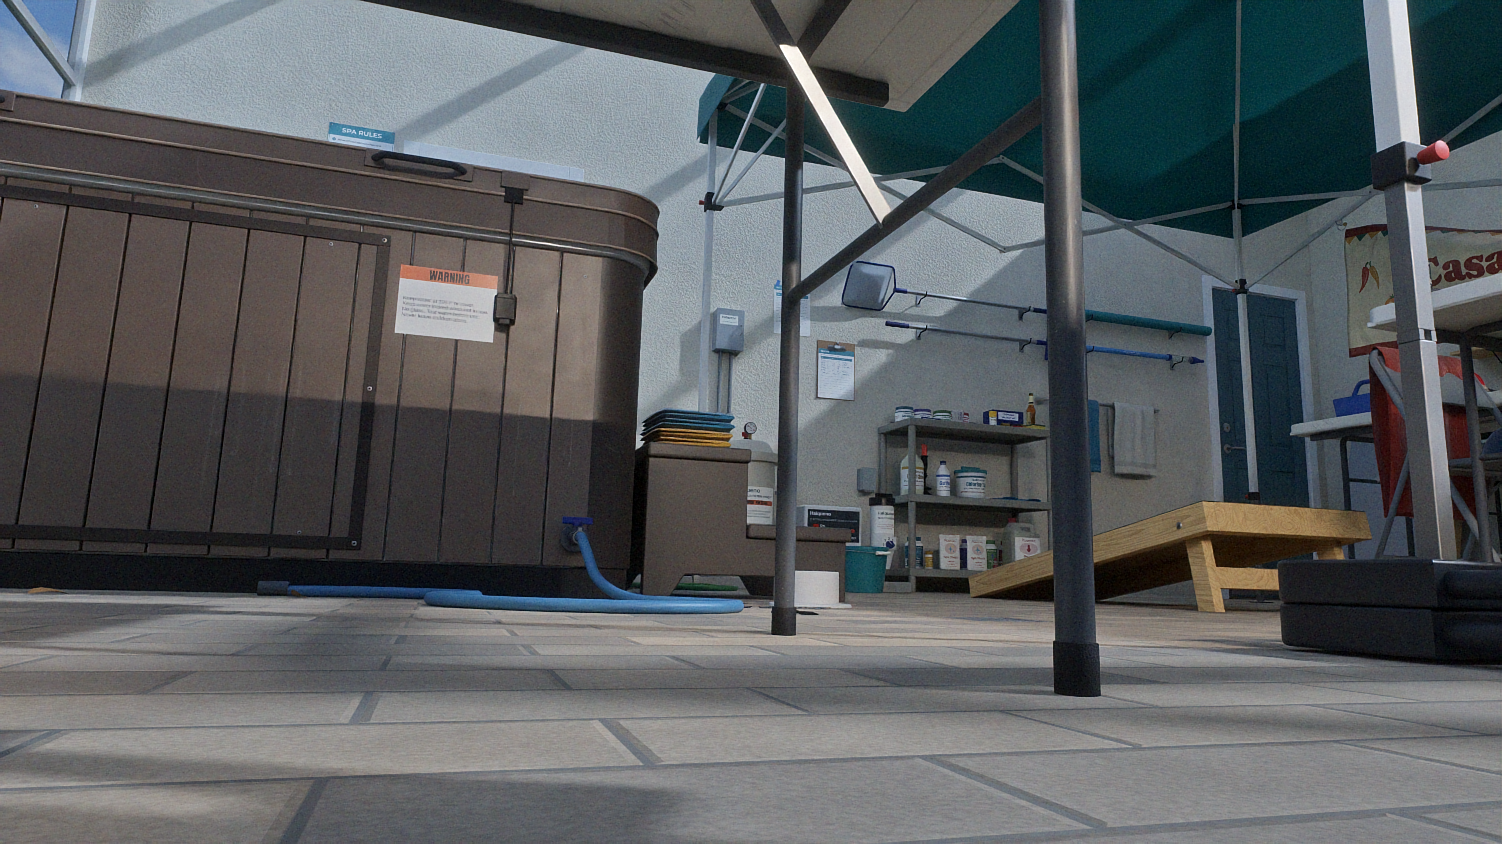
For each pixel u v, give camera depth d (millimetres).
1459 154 5517
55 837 209
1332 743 390
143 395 1766
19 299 1725
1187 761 340
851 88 1163
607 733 363
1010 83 4093
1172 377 5888
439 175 1983
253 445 1814
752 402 4947
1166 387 5861
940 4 1020
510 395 1987
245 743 322
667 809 249
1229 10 3823
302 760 297
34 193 1756
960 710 457
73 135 1771
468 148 4662
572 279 2069
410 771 286
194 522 1762
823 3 1011
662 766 304
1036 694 532
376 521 1864
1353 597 918
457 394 1952
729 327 4876
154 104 4229
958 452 5305
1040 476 5459
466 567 1912
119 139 1796
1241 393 6061
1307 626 964
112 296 1775
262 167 1871
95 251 1777
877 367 5220
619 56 5001
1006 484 5376
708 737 361
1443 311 2076
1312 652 969
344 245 1924
